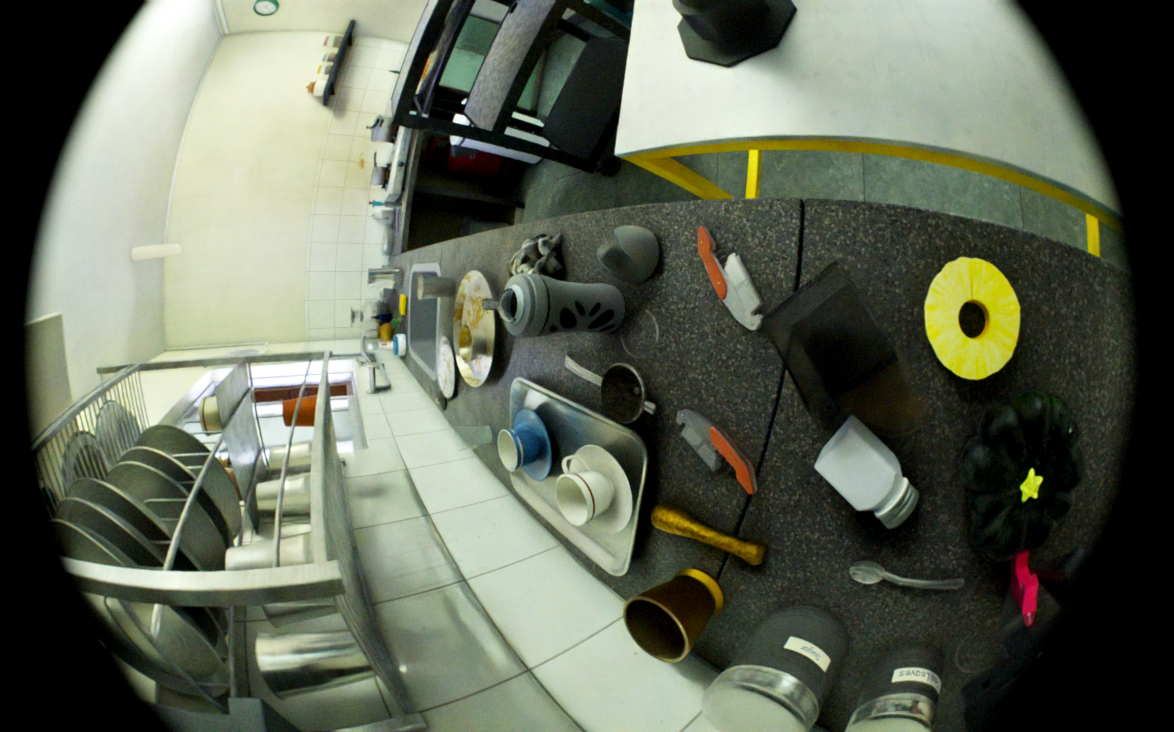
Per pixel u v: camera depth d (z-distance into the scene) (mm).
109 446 163
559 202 1912
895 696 98
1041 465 68
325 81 1381
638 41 474
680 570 381
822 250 252
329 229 1863
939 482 167
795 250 273
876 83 210
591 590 495
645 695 297
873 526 212
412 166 1652
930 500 171
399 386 1362
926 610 145
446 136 2212
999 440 102
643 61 474
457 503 687
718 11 279
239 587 102
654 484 424
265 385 1324
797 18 252
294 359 599
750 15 276
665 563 409
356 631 182
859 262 226
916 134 194
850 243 230
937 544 156
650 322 419
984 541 97
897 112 203
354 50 1490
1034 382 96
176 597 64
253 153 1314
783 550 283
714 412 354
